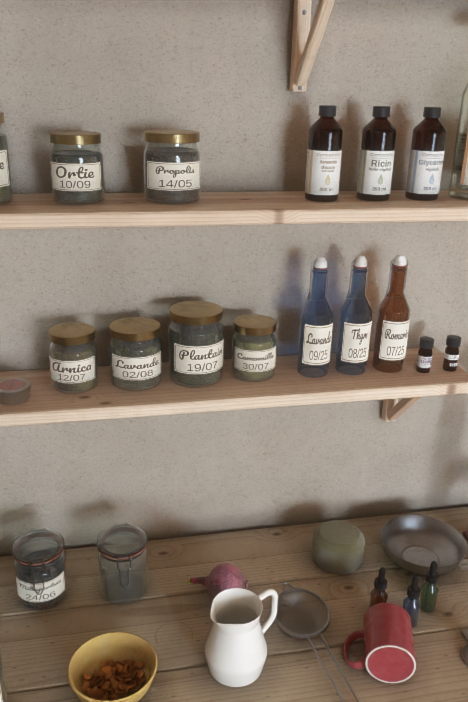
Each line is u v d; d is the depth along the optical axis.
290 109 1.195
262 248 1.279
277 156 1.221
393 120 1.239
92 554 1.409
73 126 1.135
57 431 1.333
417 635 1.228
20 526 1.397
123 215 1.025
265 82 1.170
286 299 1.328
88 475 1.384
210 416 1.391
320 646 1.200
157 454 1.398
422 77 1.220
